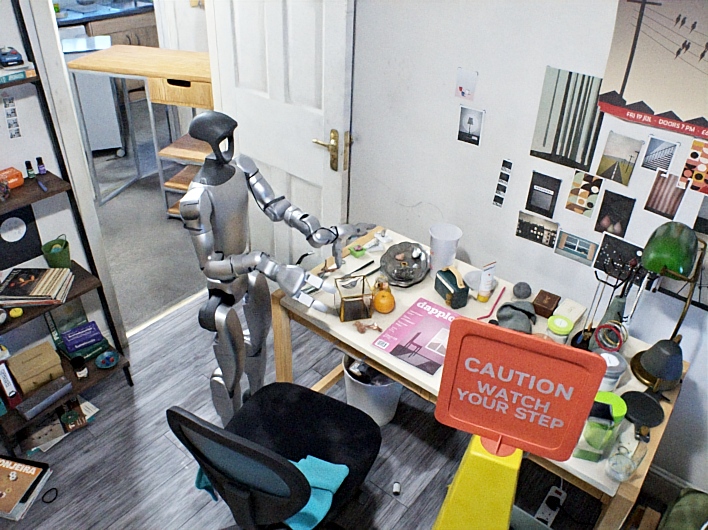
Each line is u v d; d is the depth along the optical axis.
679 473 1.988
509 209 2.000
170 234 3.543
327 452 1.635
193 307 2.948
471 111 1.927
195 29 4.019
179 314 2.894
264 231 2.805
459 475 1.035
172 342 2.716
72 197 1.999
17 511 1.898
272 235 2.784
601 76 1.605
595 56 1.592
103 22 5.031
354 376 2.353
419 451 2.245
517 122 1.839
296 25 2.108
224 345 1.859
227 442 1.184
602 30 1.549
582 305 1.969
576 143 1.738
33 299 1.973
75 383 2.196
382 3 1.970
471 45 1.826
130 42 5.276
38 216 2.092
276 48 2.221
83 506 1.967
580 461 1.329
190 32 3.996
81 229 2.064
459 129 1.989
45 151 2.019
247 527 1.483
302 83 2.216
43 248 2.124
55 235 2.179
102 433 2.243
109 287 2.464
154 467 2.123
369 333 1.695
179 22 3.892
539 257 2.002
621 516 1.279
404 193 2.283
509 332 0.879
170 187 3.563
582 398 0.887
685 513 1.448
